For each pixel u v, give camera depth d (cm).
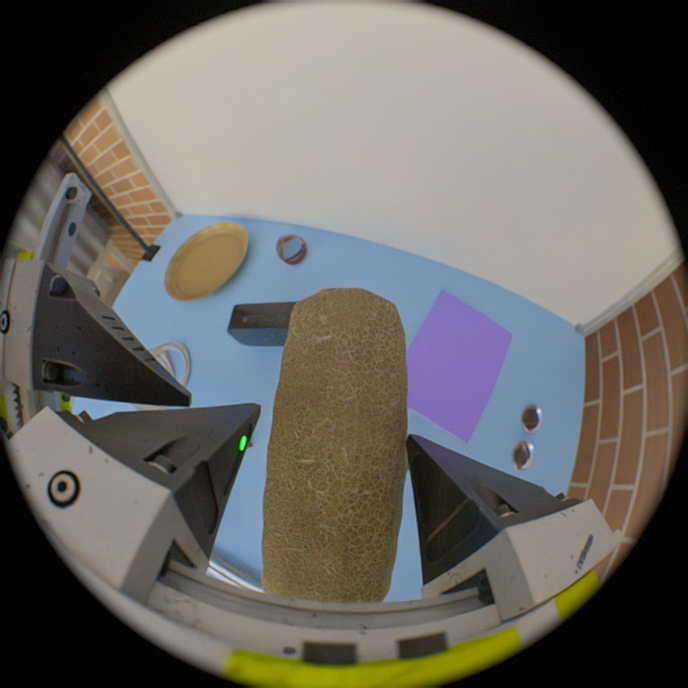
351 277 48.0
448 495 5.6
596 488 30.2
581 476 37.9
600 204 17.2
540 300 42.2
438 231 41.0
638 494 15.6
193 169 42.6
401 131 25.5
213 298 48.7
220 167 41.2
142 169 41.0
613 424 33.0
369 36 11.8
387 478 8.0
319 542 6.5
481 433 36.1
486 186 27.8
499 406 37.4
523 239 32.5
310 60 16.7
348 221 47.9
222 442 5.4
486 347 40.3
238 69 18.0
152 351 43.6
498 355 39.6
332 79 19.6
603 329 45.2
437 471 6.7
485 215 32.8
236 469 6.9
